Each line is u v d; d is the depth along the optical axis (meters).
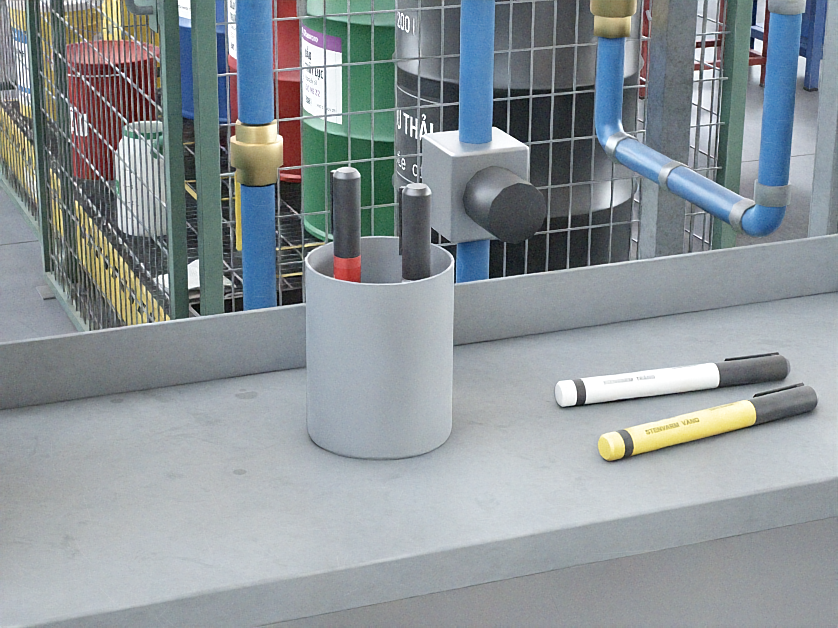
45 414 1.088
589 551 0.974
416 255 1.018
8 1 5.555
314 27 4.838
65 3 5.970
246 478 1.012
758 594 1.337
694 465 1.031
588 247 4.166
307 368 1.049
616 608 1.294
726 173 4.211
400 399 1.023
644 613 1.304
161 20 3.684
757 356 1.143
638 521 0.980
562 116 4.164
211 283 3.837
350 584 0.927
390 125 4.793
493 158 1.830
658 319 1.237
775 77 1.956
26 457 1.034
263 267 1.805
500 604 1.257
